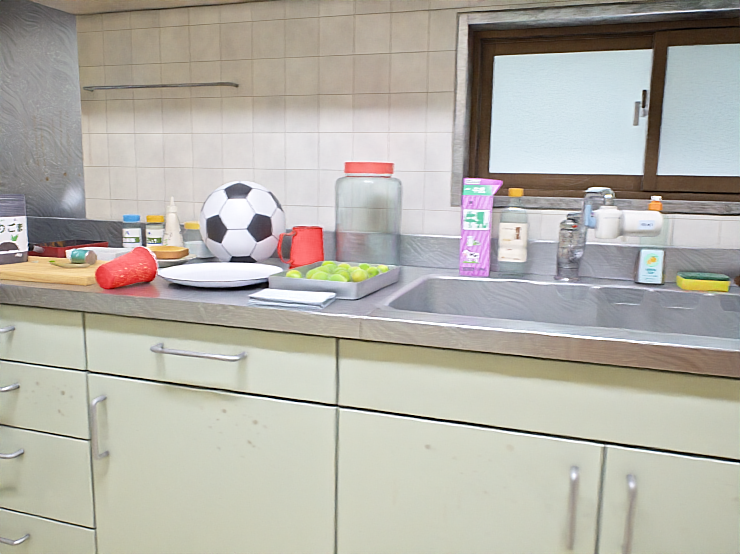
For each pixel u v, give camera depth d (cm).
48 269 139.8
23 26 198.3
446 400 106.3
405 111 164.5
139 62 187.1
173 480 126.7
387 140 167.1
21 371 135.3
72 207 202.3
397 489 111.5
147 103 188.2
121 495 131.5
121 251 171.9
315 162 174.3
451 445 107.2
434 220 166.2
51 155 202.0
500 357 102.4
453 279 153.2
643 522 99.0
